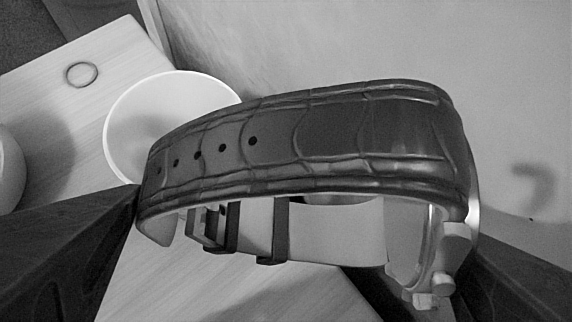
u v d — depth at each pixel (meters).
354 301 0.320
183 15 0.375
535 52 0.121
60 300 0.065
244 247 0.116
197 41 0.385
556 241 0.158
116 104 0.253
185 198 0.074
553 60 0.118
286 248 0.123
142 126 0.286
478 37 0.134
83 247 0.071
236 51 0.318
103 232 0.080
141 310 0.308
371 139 0.062
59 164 0.352
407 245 0.091
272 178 0.065
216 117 0.077
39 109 0.373
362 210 0.133
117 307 0.308
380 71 0.186
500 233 0.183
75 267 0.069
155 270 0.321
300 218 0.131
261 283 0.321
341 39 0.196
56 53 0.400
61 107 0.375
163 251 0.327
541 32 0.116
